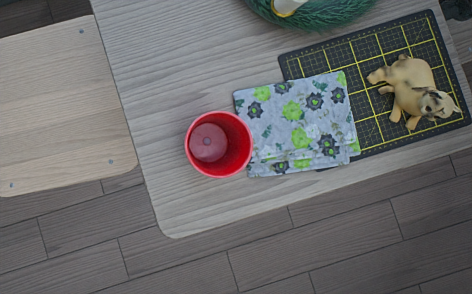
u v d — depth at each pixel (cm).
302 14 73.5
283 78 78.3
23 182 105.0
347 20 74.7
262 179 77.1
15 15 154.6
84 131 105.8
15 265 148.6
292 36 78.8
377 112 77.5
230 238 148.9
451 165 150.1
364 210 149.2
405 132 77.2
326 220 149.1
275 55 78.6
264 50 78.6
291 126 76.2
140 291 147.8
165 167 77.3
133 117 78.0
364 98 77.7
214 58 78.6
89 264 148.5
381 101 77.6
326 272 147.9
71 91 106.5
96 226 149.4
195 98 78.1
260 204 76.8
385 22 78.6
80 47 107.2
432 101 68.6
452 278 147.5
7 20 154.5
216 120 74.6
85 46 107.2
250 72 78.4
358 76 77.9
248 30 78.9
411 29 78.5
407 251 148.2
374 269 147.9
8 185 105.0
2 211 149.9
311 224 149.0
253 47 78.7
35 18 154.5
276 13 73.3
